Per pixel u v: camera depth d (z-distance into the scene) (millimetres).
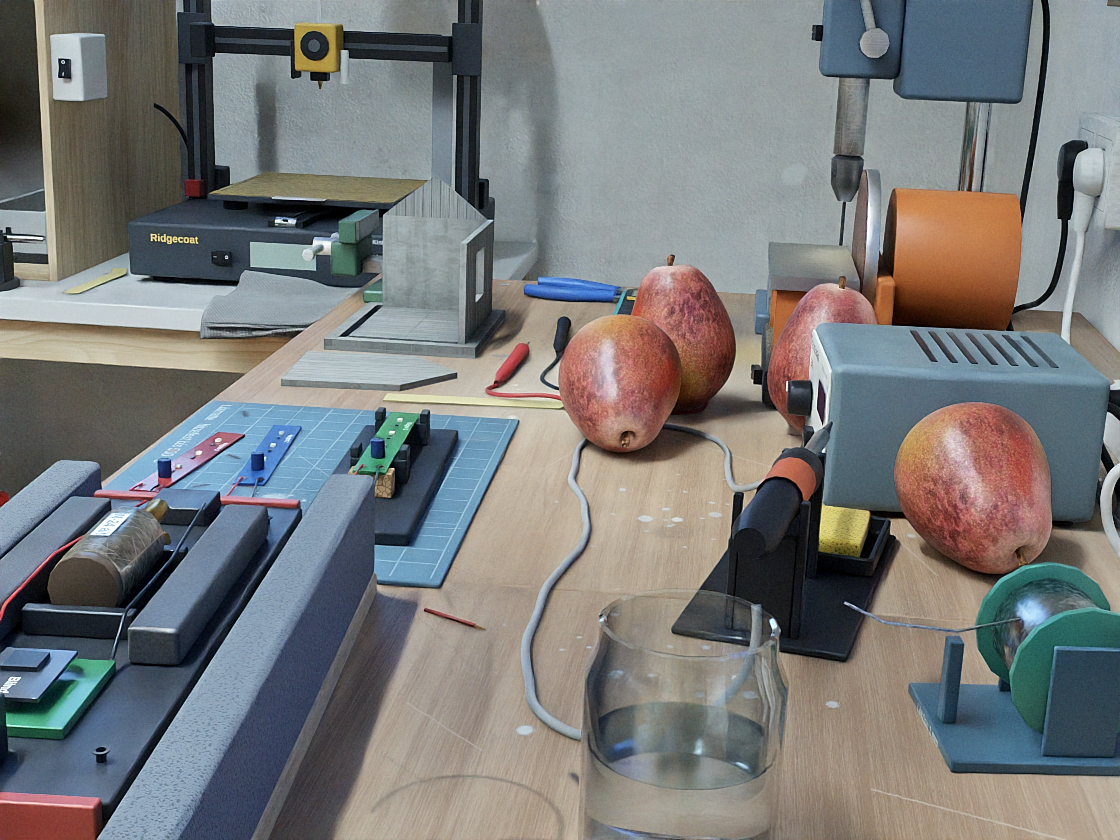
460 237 1327
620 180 2151
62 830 438
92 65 1729
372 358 1182
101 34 1752
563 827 545
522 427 1031
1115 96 1411
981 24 1267
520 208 2178
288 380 1112
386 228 1333
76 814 437
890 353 883
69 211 1777
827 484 871
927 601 760
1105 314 1394
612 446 960
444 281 1338
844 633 708
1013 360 875
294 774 566
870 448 863
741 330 1349
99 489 725
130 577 563
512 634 704
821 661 687
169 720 498
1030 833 552
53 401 2341
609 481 926
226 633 566
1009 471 776
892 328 950
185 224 1746
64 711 486
